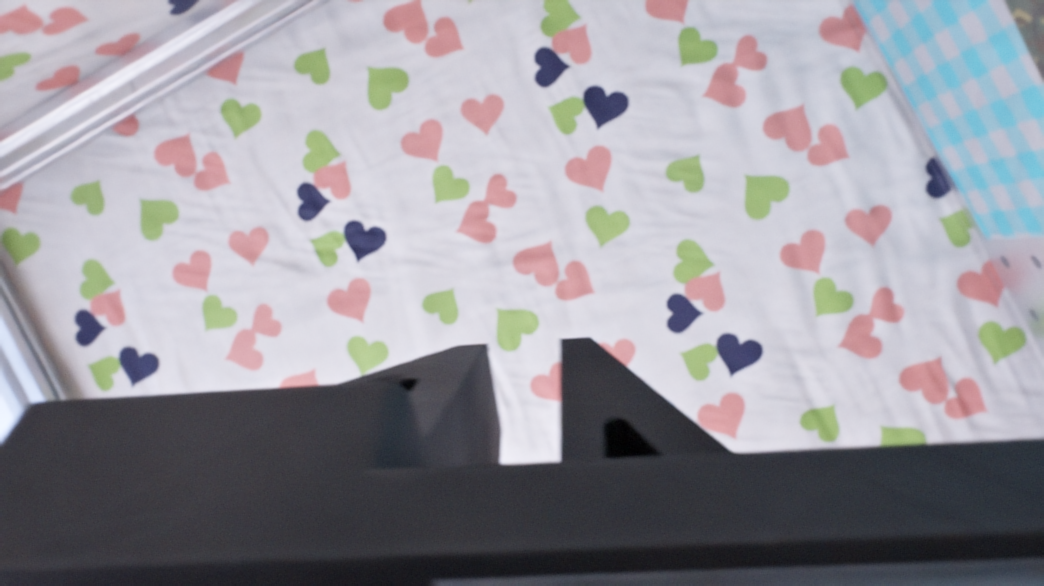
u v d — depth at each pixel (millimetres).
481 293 791
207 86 809
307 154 802
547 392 789
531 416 791
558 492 52
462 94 786
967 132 668
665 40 767
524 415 792
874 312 758
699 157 768
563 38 775
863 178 755
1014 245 691
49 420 63
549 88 778
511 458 795
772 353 768
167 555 51
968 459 51
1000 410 751
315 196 803
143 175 818
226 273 814
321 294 806
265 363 814
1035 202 625
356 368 805
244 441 59
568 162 779
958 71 633
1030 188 621
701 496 51
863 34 750
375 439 58
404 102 792
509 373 792
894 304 756
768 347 768
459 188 790
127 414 63
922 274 753
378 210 798
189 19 767
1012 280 726
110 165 821
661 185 772
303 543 51
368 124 796
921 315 755
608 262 779
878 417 761
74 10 673
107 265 825
